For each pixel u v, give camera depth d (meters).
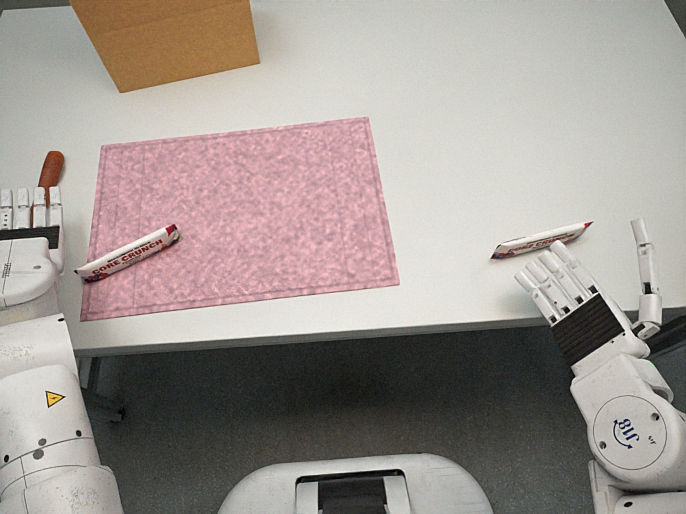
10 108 0.859
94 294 0.694
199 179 0.782
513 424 1.285
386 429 1.282
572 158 0.801
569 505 1.198
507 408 1.304
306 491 0.831
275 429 1.284
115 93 0.873
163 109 0.855
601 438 0.444
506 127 0.831
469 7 0.971
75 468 0.394
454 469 0.891
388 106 0.854
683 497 0.400
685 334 0.908
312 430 1.282
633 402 0.434
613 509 0.434
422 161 0.800
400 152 0.808
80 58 0.914
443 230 0.741
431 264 0.716
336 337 0.695
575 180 0.781
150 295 0.693
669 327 0.951
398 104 0.856
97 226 0.744
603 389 0.462
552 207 0.759
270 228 0.740
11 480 0.378
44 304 0.490
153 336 0.669
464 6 0.972
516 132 0.826
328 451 1.259
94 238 0.735
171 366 1.361
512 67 0.895
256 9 0.972
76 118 0.847
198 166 0.794
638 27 0.942
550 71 0.890
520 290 0.696
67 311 0.686
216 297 0.691
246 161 0.797
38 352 0.429
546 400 1.312
